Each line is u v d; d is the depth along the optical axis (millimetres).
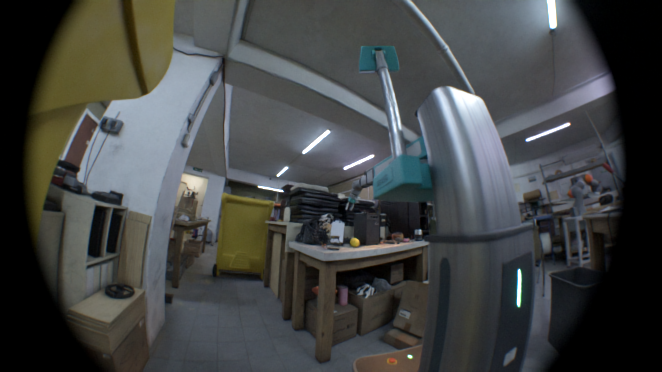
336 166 4808
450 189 337
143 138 716
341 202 2043
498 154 311
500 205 260
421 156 596
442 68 1528
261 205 2489
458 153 325
